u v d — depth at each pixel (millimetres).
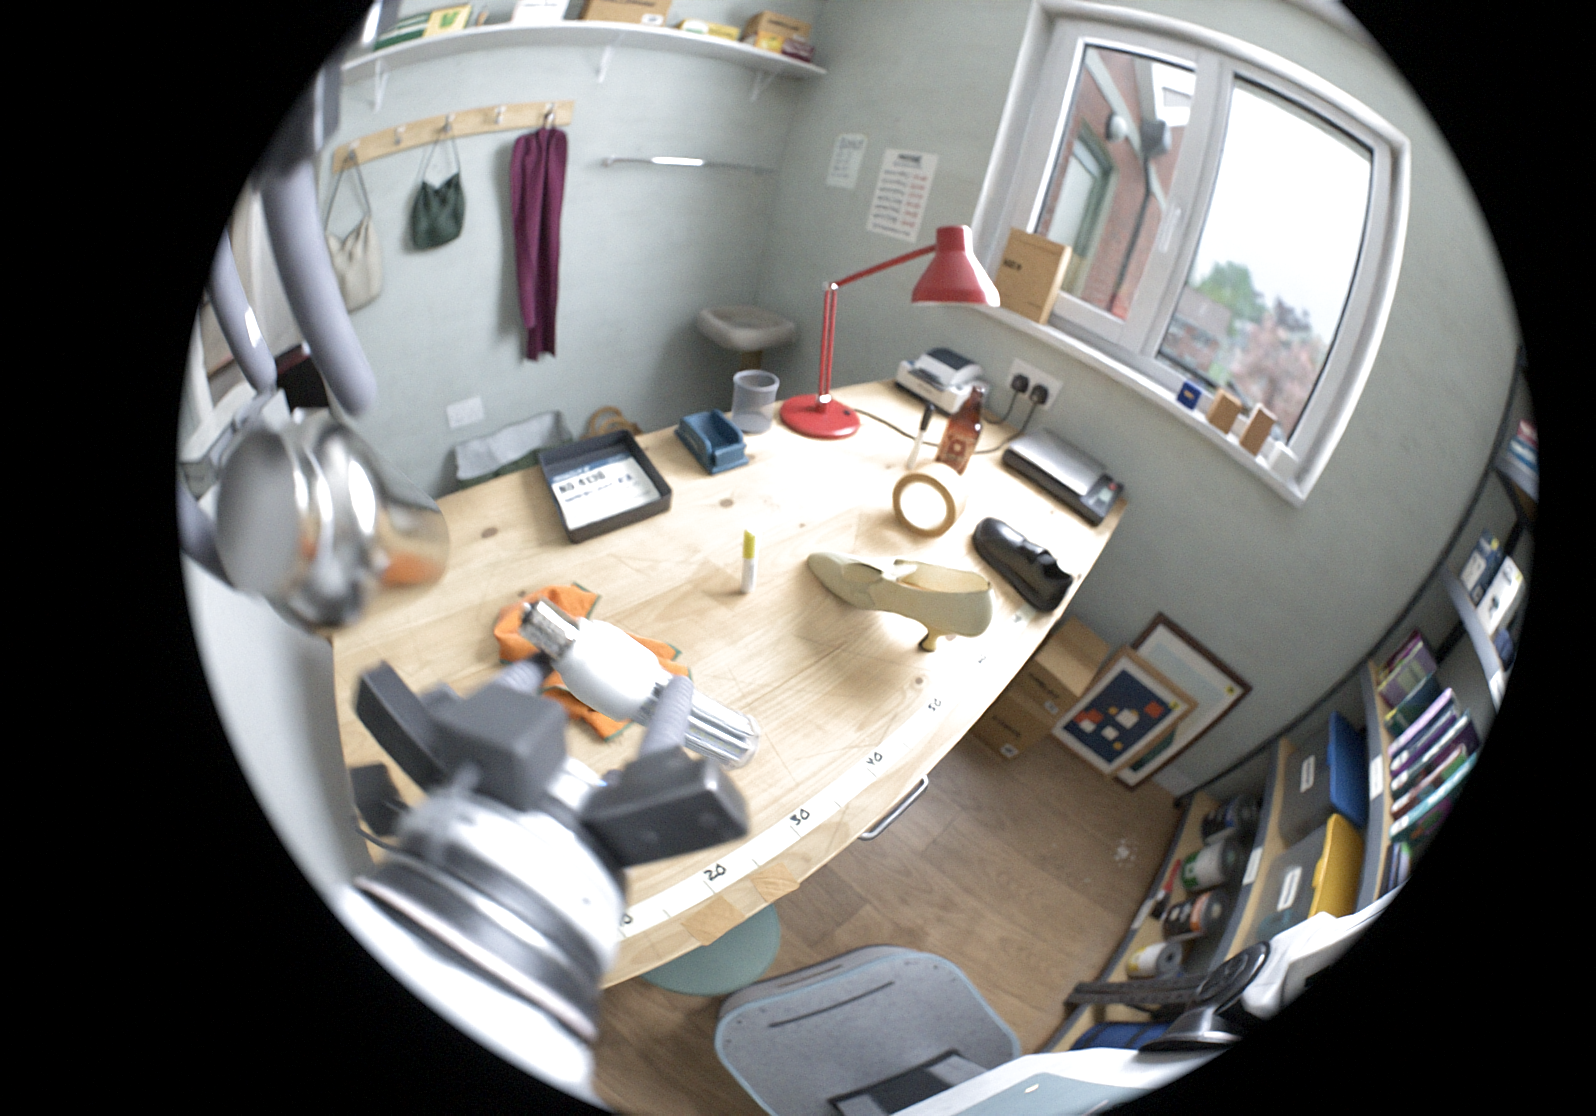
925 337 1281
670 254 1404
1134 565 1003
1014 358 1103
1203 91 488
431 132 470
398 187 499
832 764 371
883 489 769
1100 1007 297
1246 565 765
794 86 1233
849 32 1001
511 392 1221
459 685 293
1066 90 745
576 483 584
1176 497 882
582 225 1091
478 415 1145
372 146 320
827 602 544
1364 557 494
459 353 987
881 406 1042
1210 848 596
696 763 99
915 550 660
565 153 844
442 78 368
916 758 391
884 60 982
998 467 933
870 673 471
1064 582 571
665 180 1198
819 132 1274
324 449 52
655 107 976
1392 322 333
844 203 1318
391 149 389
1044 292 975
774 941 348
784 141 1394
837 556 549
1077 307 996
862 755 385
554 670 180
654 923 191
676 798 84
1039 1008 382
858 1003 339
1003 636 552
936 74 903
